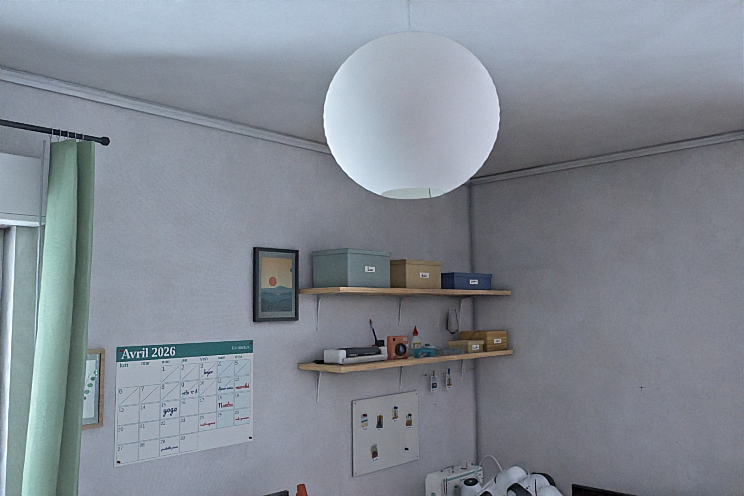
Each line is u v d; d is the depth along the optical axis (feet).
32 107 7.167
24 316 6.941
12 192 6.600
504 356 12.437
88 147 6.677
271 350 9.284
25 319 6.946
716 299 9.937
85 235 6.598
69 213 6.527
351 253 9.398
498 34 6.231
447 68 4.317
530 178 12.287
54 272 6.534
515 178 12.513
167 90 7.680
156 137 8.232
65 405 6.419
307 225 9.967
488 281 11.902
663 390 10.390
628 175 10.996
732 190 9.878
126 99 7.865
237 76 7.253
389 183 4.603
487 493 9.301
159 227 8.165
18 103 7.065
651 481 10.430
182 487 8.117
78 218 6.636
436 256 12.262
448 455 12.056
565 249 11.706
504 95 8.023
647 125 9.440
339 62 6.883
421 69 4.279
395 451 10.965
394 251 11.397
